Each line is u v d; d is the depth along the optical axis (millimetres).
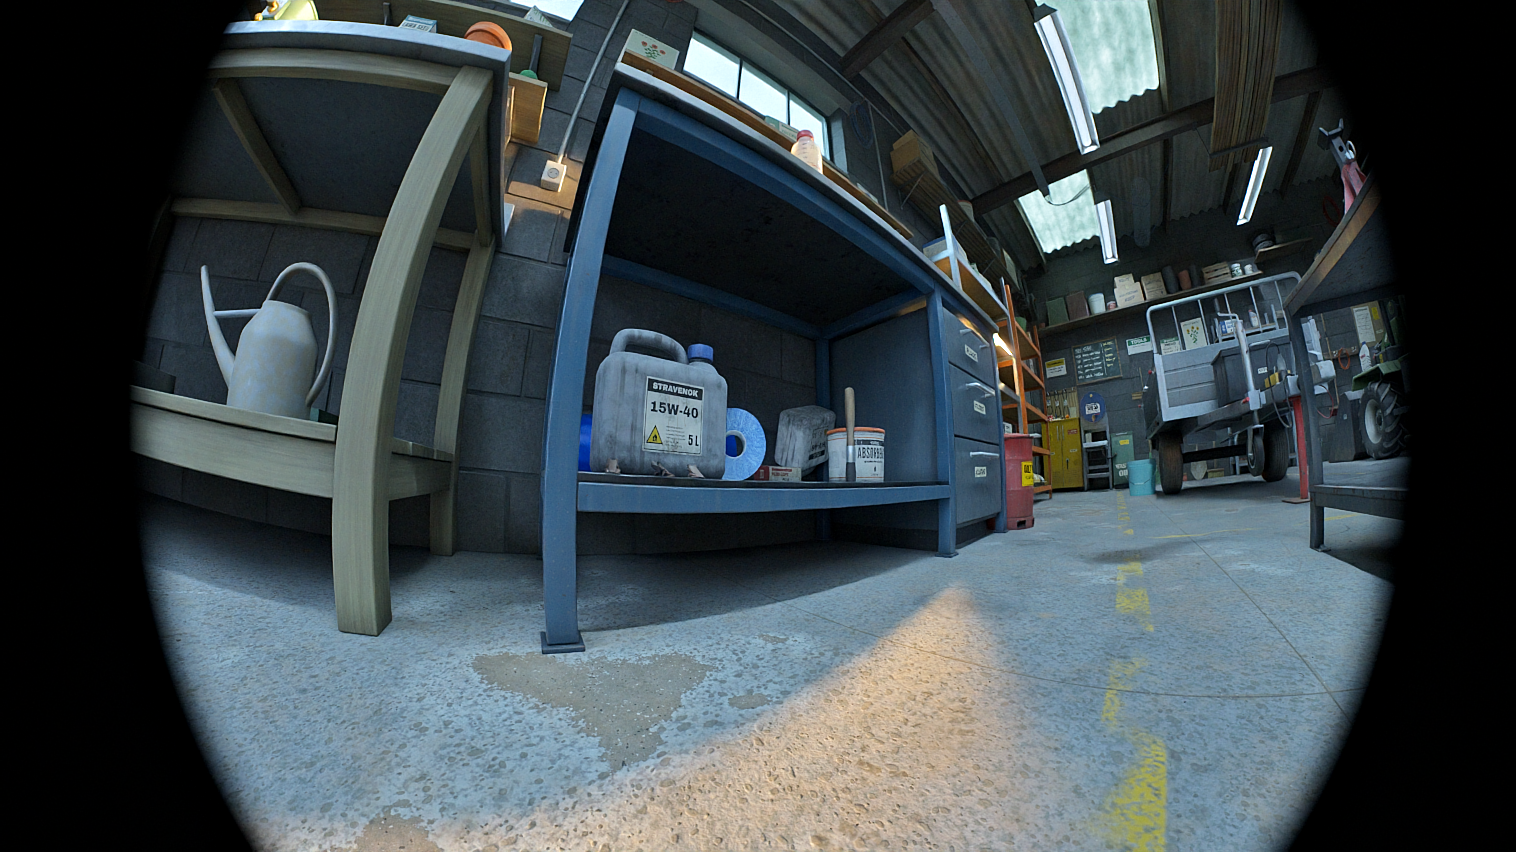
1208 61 1008
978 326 1409
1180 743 118
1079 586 554
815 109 2205
